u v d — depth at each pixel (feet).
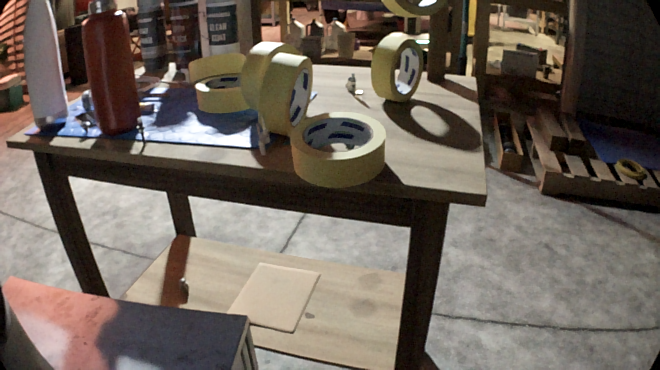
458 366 3.738
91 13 1.704
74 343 1.389
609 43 7.832
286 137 1.915
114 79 1.838
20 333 0.908
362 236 5.608
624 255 4.945
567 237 5.409
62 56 14.094
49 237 5.553
